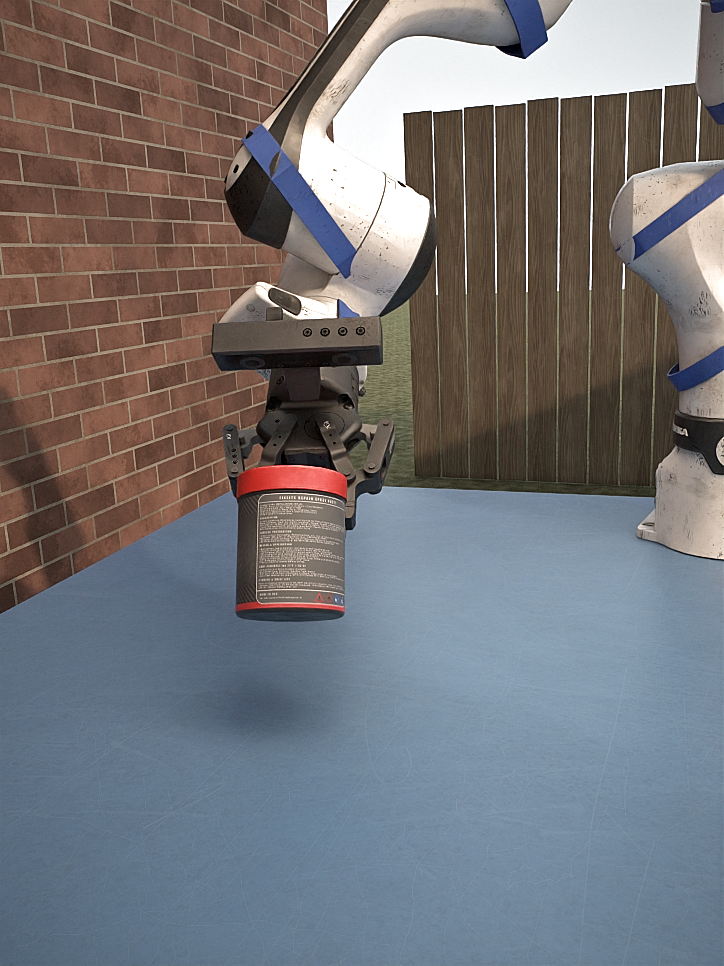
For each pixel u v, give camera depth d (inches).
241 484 23.59
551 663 27.19
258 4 123.13
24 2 81.73
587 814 19.83
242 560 23.06
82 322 91.21
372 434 27.15
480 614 31.16
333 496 23.39
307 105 27.31
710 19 30.63
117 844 19.53
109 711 25.47
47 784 21.95
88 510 93.37
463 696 25.40
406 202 29.11
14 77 80.96
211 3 111.75
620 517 41.70
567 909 16.99
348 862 18.60
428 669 27.17
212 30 112.24
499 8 26.63
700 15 31.34
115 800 21.16
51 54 85.32
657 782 20.89
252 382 126.13
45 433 86.76
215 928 16.91
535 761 21.99
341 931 16.69
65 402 89.29
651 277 35.14
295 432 27.41
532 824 19.56
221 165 115.68
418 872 18.20
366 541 39.85
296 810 20.45
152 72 100.69
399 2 26.53
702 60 31.60
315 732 23.82
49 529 87.87
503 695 25.35
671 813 19.73
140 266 100.11
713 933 16.23
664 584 33.16
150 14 99.88
